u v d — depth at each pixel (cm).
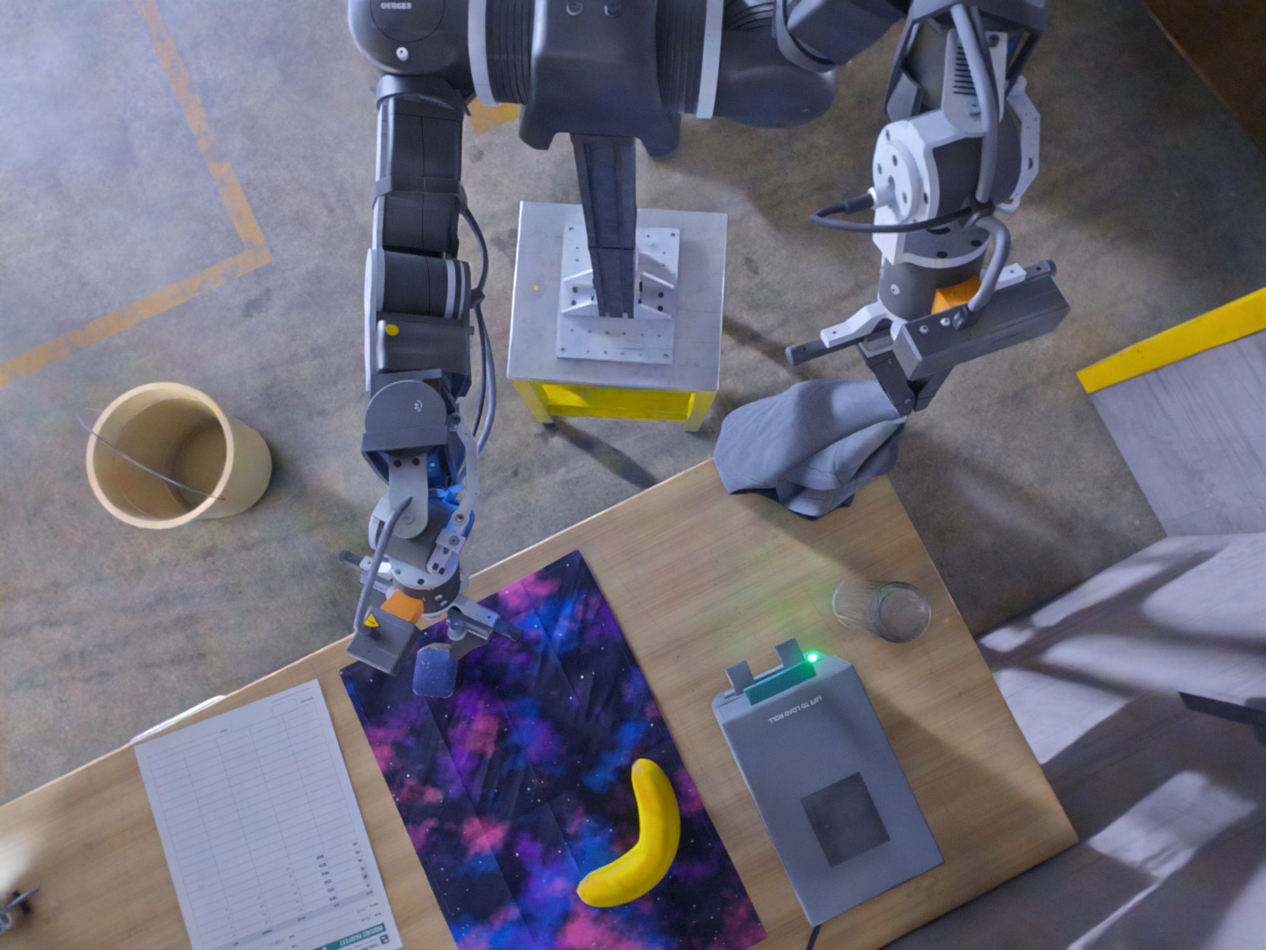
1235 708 86.7
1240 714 86.3
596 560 89.4
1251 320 134.3
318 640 178.9
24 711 177.1
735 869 85.8
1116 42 194.6
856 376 185.5
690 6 64.6
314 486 182.6
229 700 87.7
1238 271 188.4
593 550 89.5
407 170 66.3
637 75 64.0
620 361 137.1
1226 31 177.6
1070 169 191.1
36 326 186.7
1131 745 101.5
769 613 88.8
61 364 185.7
